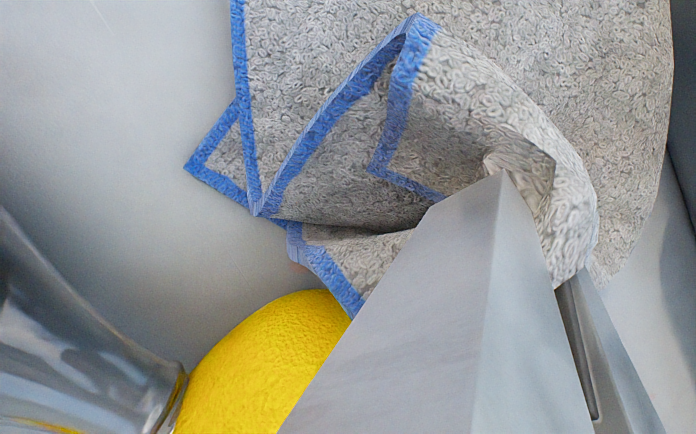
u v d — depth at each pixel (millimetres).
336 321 124
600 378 60
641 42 133
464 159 88
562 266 72
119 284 140
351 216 125
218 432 108
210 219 146
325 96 132
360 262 97
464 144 83
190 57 137
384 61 87
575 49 132
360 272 95
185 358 150
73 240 135
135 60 132
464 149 85
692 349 226
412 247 70
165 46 134
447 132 81
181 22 135
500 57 129
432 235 69
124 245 139
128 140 135
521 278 53
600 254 150
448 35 77
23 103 126
